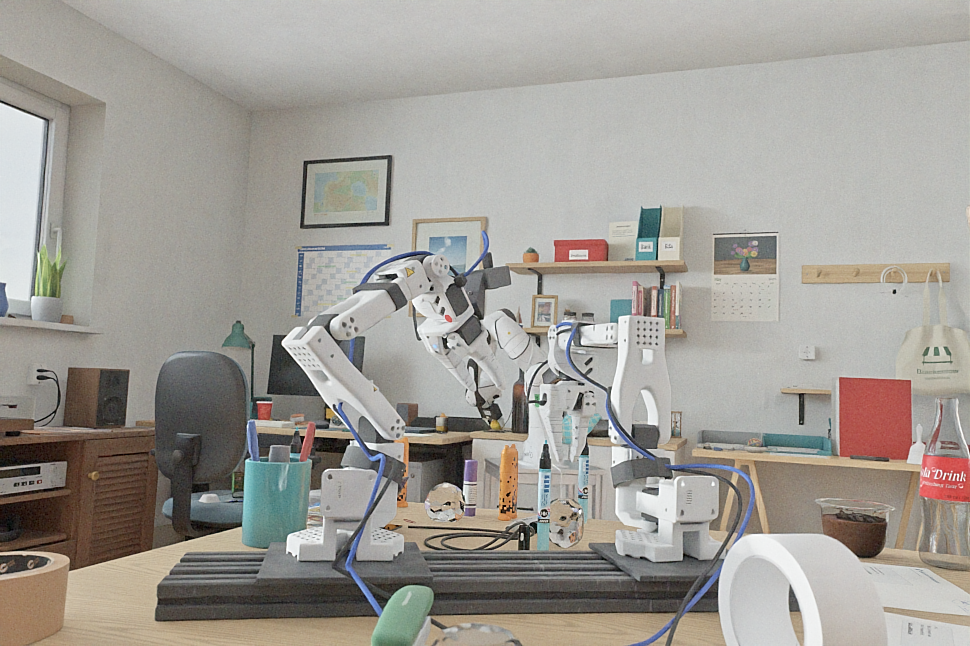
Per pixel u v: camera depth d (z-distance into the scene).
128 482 3.220
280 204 4.594
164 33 3.712
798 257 3.640
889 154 3.557
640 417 3.807
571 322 0.982
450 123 4.284
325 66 4.007
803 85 3.704
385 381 4.269
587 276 3.956
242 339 3.954
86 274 3.620
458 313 0.845
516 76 4.035
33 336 3.315
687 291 3.789
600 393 3.880
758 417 3.633
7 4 3.203
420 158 4.324
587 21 3.415
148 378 3.934
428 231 4.256
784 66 3.740
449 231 4.216
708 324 3.743
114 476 3.140
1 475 2.740
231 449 2.836
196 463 2.859
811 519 3.523
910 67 3.564
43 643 0.585
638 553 0.779
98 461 3.069
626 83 3.982
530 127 4.130
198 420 2.882
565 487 3.338
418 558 0.739
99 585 0.747
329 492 0.709
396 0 3.295
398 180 4.356
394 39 3.663
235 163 4.575
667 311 3.655
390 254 4.329
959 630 0.708
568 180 4.035
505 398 4.038
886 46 3.572
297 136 4.598
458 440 3.461
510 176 4.141
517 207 4.112
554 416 1.000
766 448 3.167
